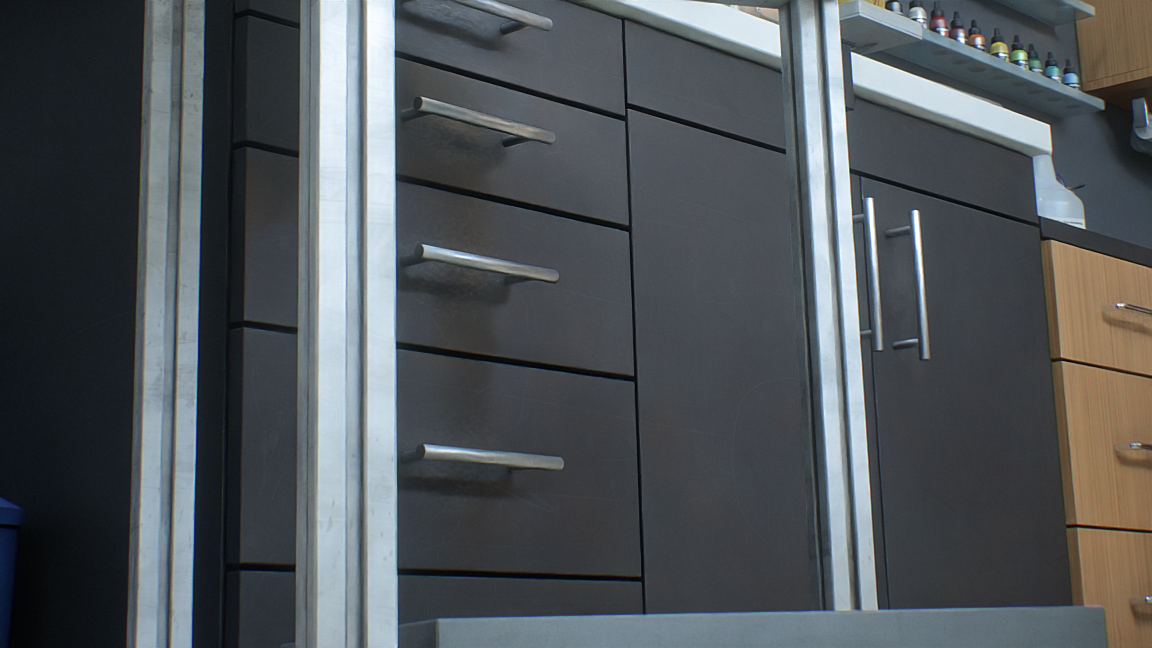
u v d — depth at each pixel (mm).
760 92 2215
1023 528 2456
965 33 3497
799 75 1769
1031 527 2471
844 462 1692
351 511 980
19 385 1784
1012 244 2573
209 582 1574
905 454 2292
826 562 1664
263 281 1631
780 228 2193
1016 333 2536
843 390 1708
